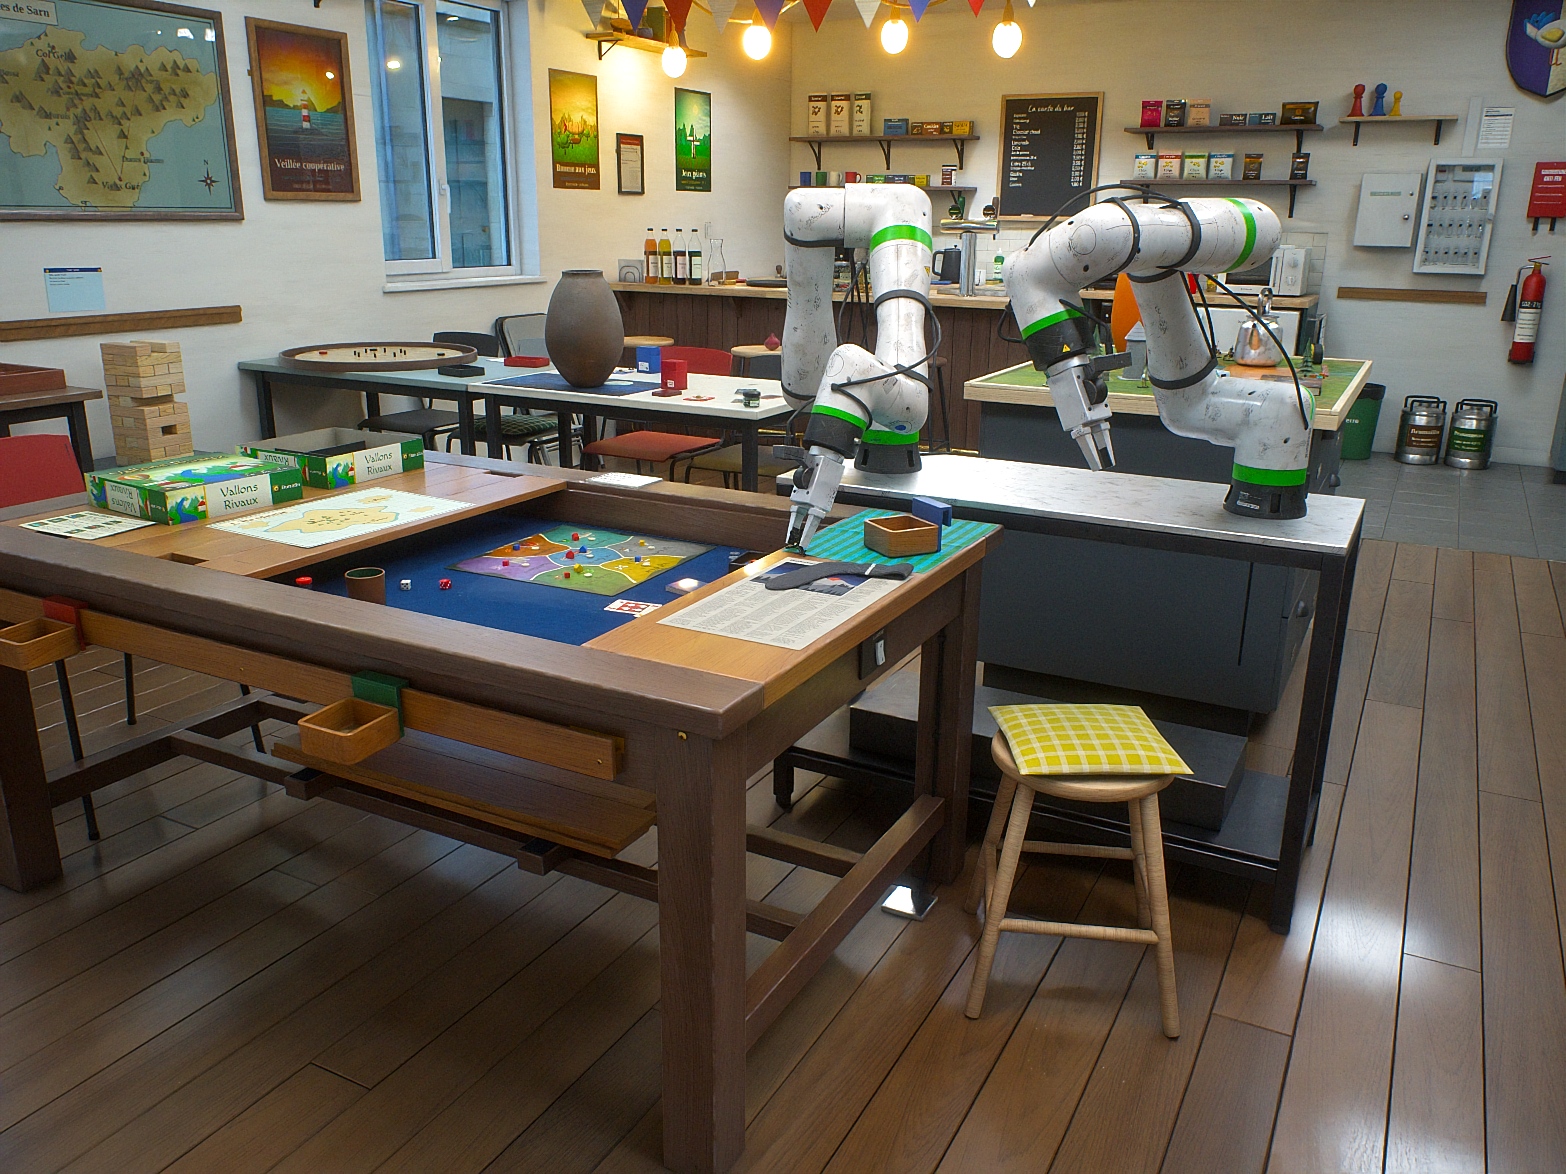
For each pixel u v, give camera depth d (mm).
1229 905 2518
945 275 8051
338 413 5482
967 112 8092
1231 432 2394
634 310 7063
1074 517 2401
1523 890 2589
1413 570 4938
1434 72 6834
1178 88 7462
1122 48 7553
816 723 1867
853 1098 1955
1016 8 7784
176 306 4708
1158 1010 2183
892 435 2719
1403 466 7015
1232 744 2676
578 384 4346
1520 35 6577
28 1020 2117
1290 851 2364
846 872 2282
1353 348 7374
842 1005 2185
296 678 1901
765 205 8543
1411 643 4087
